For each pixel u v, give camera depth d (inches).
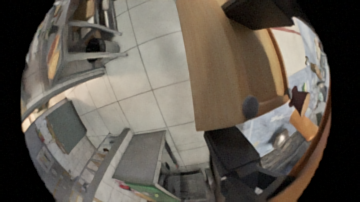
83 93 50.81
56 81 12.99
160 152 41.78
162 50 40.78
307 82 6.72
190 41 2.27
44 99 9.22
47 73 9.79
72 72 23.55
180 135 59.16
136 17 33.66
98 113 56.50
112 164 34.41
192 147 63.42
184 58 41.93
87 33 20.42
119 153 42.41
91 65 35.32
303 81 7.05
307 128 4.71
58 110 36.07
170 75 45.29
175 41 38.96
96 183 20.25
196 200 45.44
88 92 50.32
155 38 38.56
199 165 73.49
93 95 51.04
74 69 24.58
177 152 66.13
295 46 5.10
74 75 23.36
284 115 10.28
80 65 28.00
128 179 29.19
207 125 2.12
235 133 2.49
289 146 23.78
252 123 10.88
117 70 44.69
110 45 32.08
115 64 43.39
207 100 2.05
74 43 19.67
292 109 9.71
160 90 48.35
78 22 10.78
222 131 2.59
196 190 54.51
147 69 44.44
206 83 2.01
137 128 58.72
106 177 26.89
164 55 41.69
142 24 35.47
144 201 38.99
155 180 28.18
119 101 51.75
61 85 17.92
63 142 33.56
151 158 39.38
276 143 10.16
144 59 42.55
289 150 21.98
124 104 52.35
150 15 33.56
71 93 51.37
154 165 35.33
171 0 29.85
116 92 49.61
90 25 16.31
